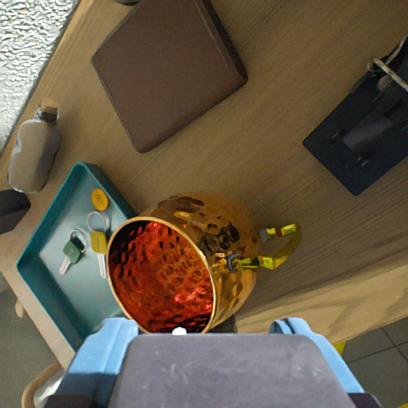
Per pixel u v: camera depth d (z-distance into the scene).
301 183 0.254
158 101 0.276
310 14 0.223
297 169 0.253
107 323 0.119
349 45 0.217
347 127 0.223
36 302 0.478
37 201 0.419
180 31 0.252
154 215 0.211
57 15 0.330
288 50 0.235
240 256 0.205
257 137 0.262
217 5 0.252
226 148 0.277
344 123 0.223
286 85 0.242
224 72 0.243
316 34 0.225
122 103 0.295
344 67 0.221
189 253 0.304
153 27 0.262
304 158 0.248
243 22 0.246
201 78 0.253
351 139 0.196
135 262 0.266
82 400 0.082
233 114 0.267
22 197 0.420
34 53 0.351
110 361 0.099
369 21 0.209
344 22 0.215
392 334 1.196
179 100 0.266
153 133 0.287
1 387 0.889
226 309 0.212
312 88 0.234
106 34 0.307
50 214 0.385
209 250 0.199
